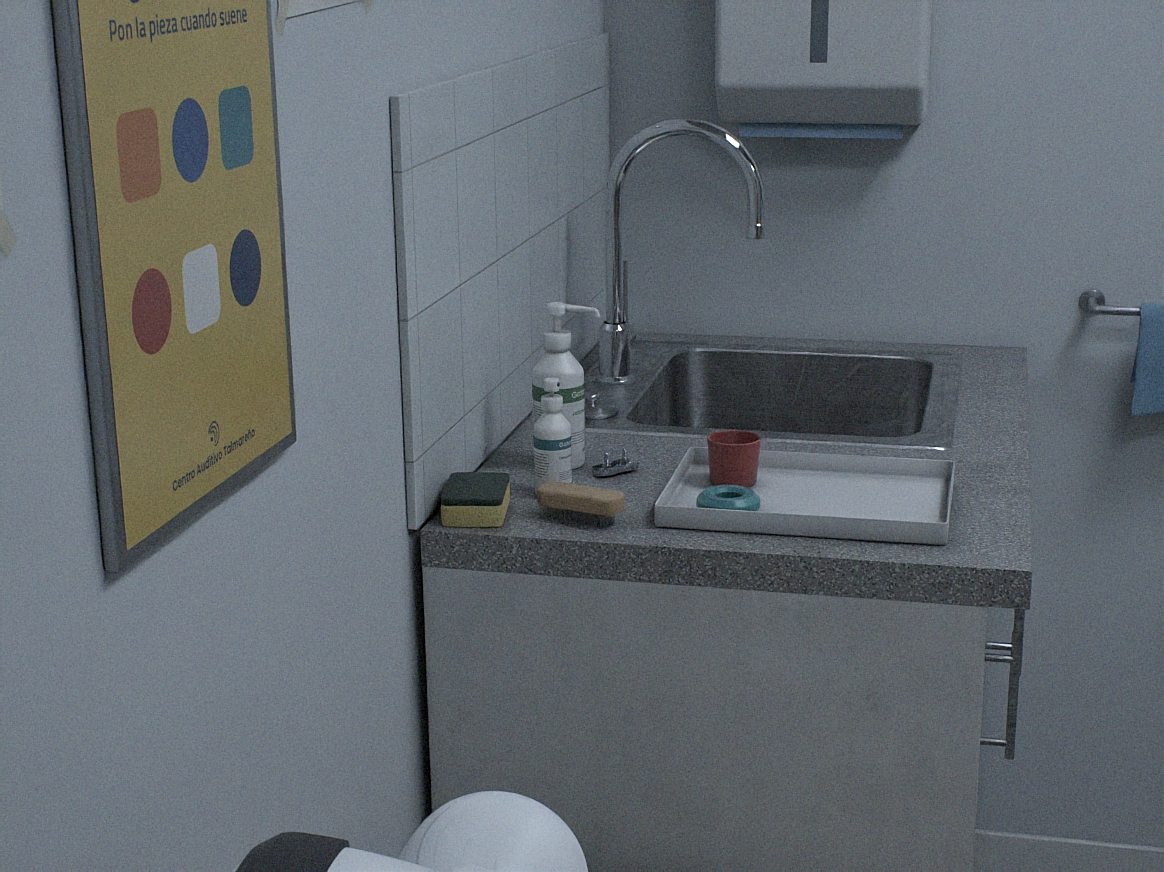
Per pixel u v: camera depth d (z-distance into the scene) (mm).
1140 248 2557
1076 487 2675
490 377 2108
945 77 2552
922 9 2410
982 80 2542
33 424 1127
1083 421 2645
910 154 2594
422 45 1833
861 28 2433
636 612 1841
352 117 1648
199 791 1400
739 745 1856
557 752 1908
